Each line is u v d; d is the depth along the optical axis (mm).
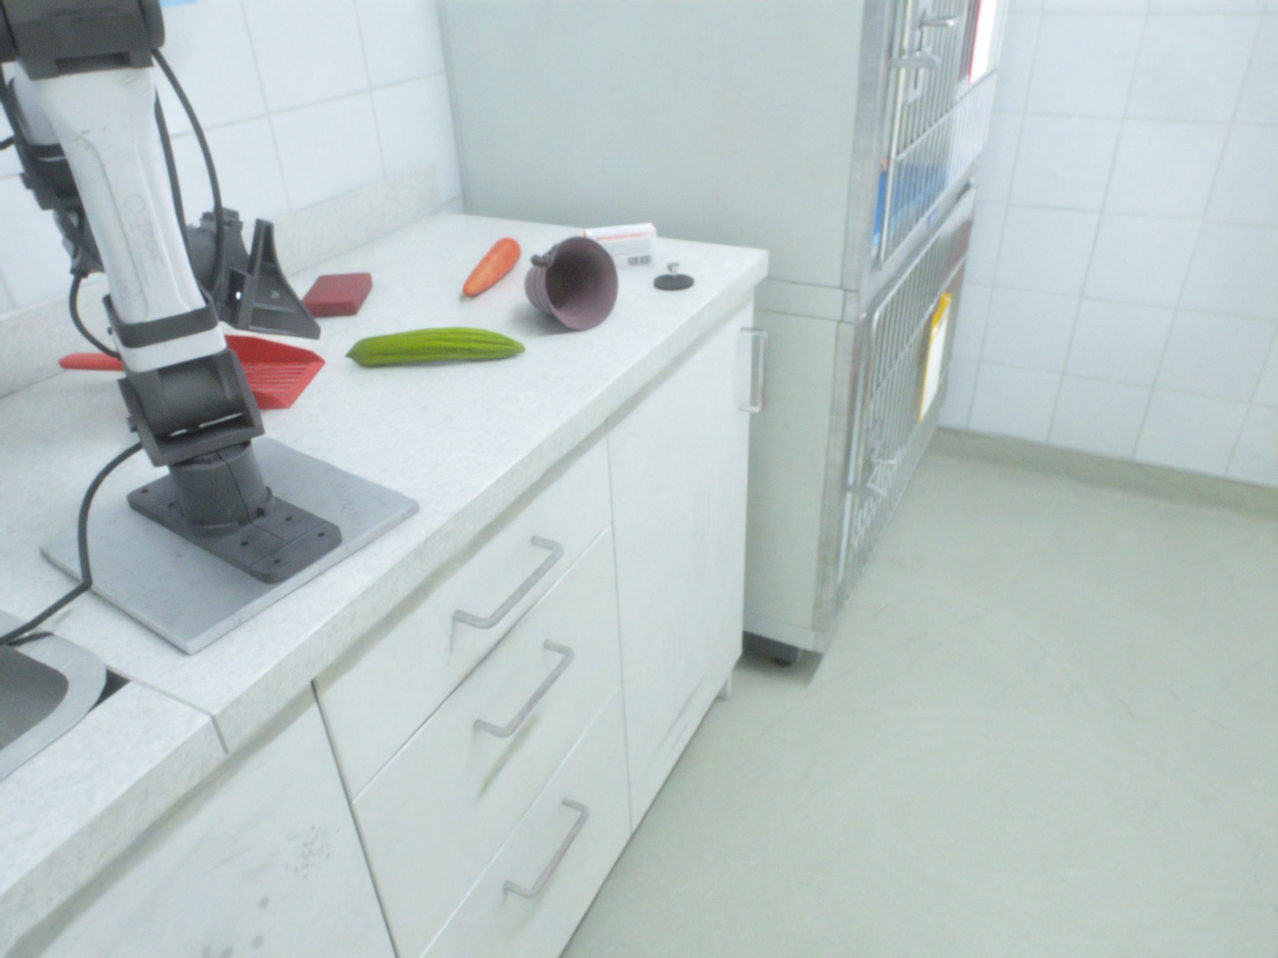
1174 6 1808
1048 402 2308
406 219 1466
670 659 1369
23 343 980
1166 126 1910
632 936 1378
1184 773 1595
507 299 1171
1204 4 1785
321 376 991
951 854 1476
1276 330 1999
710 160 1351
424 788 840
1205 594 1999
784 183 1316
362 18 1310
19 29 494
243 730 594
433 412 907
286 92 1222
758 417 1532
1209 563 2090
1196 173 1926
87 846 507
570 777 1132
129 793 525
